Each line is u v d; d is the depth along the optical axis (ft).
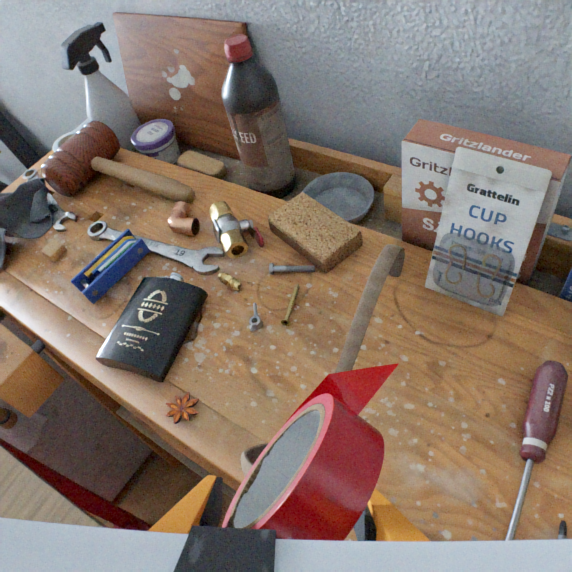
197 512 0.384
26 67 3.864
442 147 1.574
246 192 2.343
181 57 2.568
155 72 2.751
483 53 1.713
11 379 1.959
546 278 1.920
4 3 3.329
